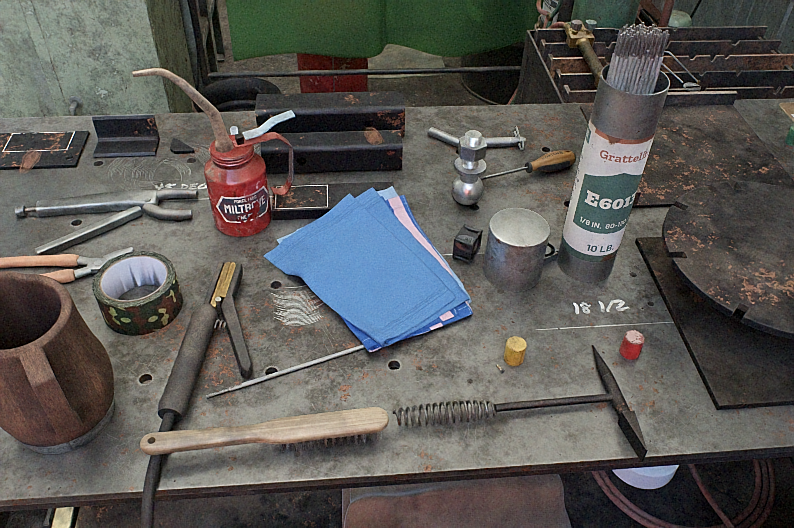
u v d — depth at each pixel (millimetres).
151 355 897
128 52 2113
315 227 1064
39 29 2036
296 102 1223
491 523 1470
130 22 2051
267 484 777
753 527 1479
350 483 830
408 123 1301
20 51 2079
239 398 853
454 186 1113
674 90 1568
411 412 814
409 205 1128
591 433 831
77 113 2235
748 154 1247
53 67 2119
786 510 1522
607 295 996
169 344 911
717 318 956
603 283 1013
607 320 961
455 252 1029
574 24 1657
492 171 1200
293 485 783
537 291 998
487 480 1505
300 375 881
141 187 1143
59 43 2074
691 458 823
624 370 900
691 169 1210
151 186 1146
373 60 3323
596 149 877
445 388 872
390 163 1182
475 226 1096
